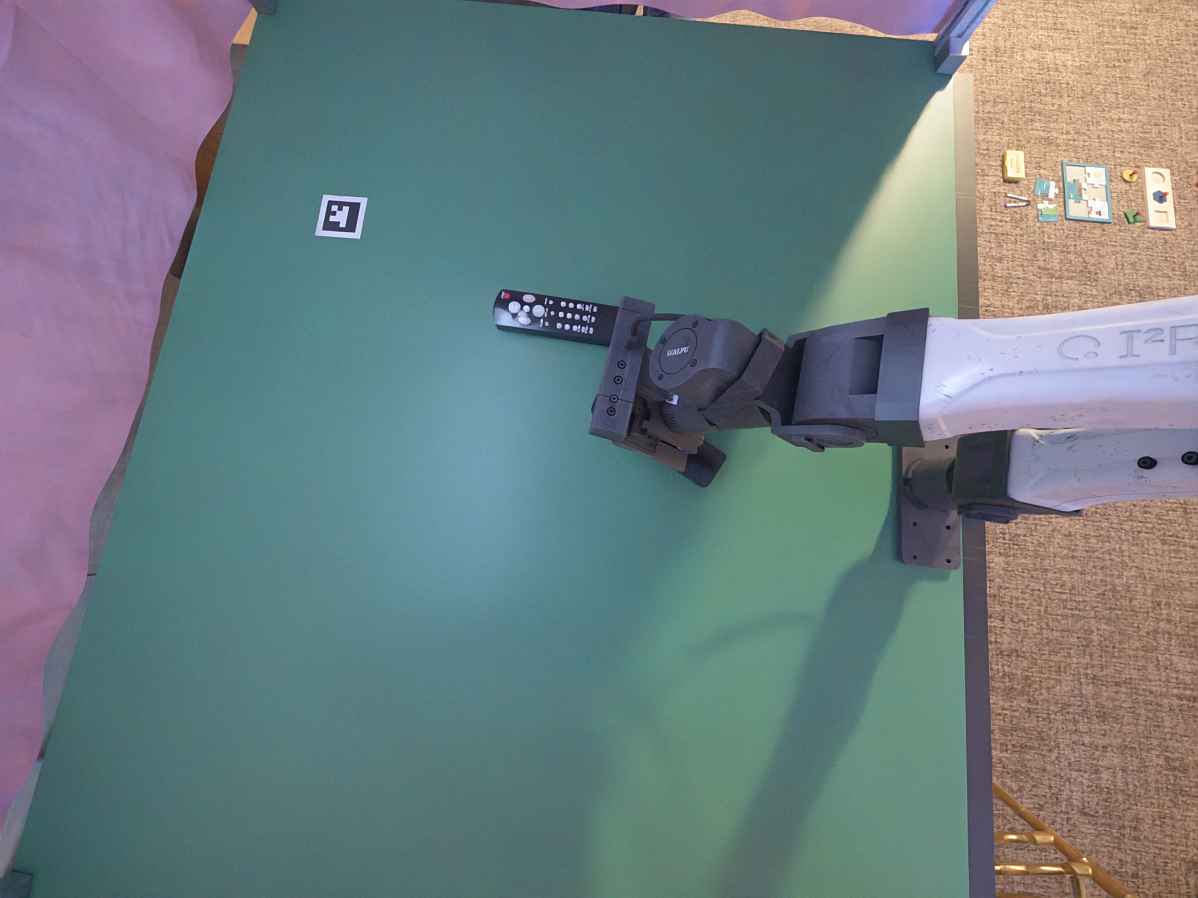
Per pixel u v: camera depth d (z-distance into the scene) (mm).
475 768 465
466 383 534
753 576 495
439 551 502
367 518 508
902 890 445
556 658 482
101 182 478
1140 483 268
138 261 526
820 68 603
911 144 583
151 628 490
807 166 579
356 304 551
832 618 487
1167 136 1527
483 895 446
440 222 569
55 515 477
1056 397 191
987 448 385
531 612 490
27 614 455
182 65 540
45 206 437
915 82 598
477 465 517
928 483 466
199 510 511
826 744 467
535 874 449
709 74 602
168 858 454
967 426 234
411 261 560
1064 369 188
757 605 490
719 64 605
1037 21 1607
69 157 449
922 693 474
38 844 457
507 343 542
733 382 279
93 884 450
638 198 573
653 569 497
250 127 594
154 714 476
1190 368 163
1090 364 182
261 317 549
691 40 612
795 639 484
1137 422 192
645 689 477
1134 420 191
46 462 458
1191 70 1569
